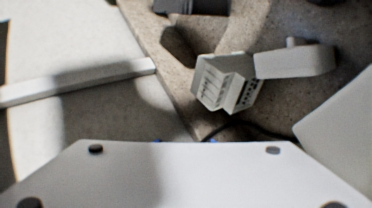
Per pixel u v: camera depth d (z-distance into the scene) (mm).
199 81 247
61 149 213
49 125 222
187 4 227
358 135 81
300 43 182
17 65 245
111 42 340
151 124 279
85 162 60
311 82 211
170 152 72
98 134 242
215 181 52
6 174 169
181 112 290
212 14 253
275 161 63
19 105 217
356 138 83
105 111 263
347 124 86
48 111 231
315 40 193
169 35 377
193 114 289
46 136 213
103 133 245
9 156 181
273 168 58
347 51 167
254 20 251
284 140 252
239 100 251
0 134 188
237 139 293
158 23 388
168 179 53
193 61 356
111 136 247
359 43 154
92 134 239
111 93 282
